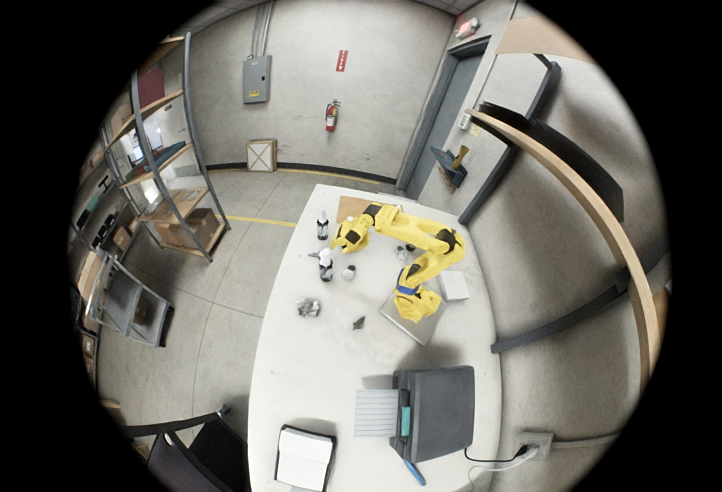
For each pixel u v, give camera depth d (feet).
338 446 0.779
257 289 4.073
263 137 5.837
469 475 0.586
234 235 4.762
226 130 4.981
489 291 1.848
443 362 1.298
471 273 1.950
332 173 7.748
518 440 0.572
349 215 1.996
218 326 3.222
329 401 0.981
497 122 0.803
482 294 1.809
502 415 0.999
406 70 3.580
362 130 5.966
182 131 3.537
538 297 1.120
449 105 3.750
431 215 2.400
